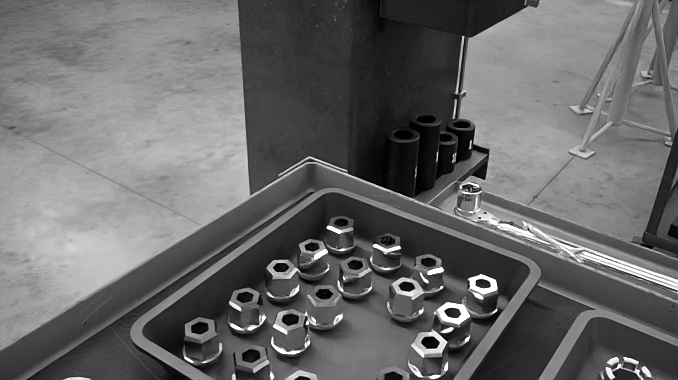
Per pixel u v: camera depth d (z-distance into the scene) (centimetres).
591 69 336.0
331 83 122.5
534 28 390.0
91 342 45.2
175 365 38.9
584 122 284.0
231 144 262.9
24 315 178.8
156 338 42.6
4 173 241.7
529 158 256.4
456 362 43.9
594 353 44.3
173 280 50.9
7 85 309.4
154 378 42.6
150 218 218.5
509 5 112.8
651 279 64.0
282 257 51.7
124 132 270.5
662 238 183.3
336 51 118.7
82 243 206.5
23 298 184.6
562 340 45.9
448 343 42.0
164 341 43.2
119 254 202.0
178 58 341.5
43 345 43.2
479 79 322.9
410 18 110.3
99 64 333.1
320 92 125.0
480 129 277.0
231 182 238.5
